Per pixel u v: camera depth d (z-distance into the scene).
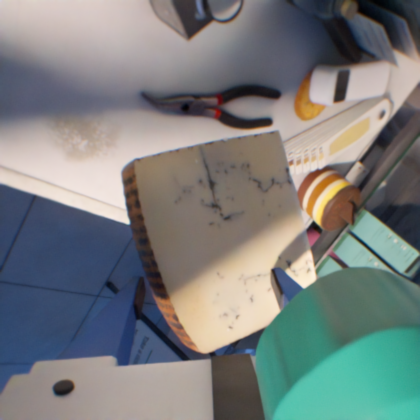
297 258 0.254
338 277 0.052
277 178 0.239
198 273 0.216
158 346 1.745
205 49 0.477
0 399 0.127
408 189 1.505
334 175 0.718
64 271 1.640
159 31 0.436
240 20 0.477
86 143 0.472
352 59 0.571
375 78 0.631
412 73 0.707
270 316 0.247
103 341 0.172
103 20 0.401
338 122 0.669
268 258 0.242
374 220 0.900
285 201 0.244
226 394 0.113
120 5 0.401
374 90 0.644
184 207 0.208
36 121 0.427
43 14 0.372
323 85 0.573
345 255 0.935
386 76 0.648
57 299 1.715
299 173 0.695
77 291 1.747
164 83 0.476
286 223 0.246
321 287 0.052
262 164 0.232
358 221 0.921
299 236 0.252
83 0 0.382
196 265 0.215
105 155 0.494
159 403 0.125
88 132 0.464
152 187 0.197
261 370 0.055
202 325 0.221
